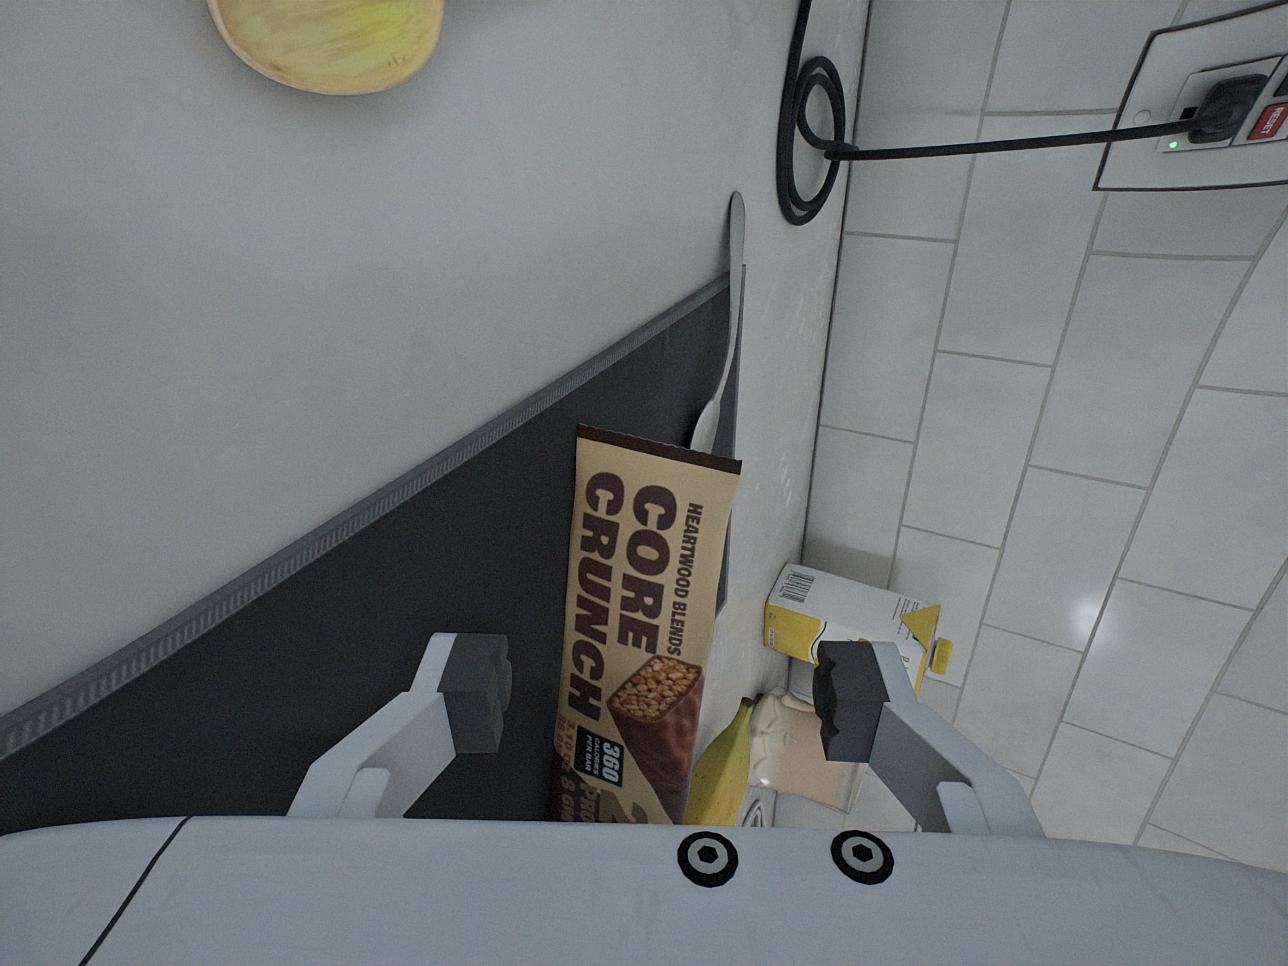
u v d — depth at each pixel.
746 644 0.557
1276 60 0.395
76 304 0.117
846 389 0.574
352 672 0.183
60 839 0.106
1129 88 0.421
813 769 0.577
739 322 0.372
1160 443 0.489
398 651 0.197
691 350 0.325
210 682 0.148
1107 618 0.560
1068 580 0.561
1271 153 0.408
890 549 0.621
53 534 0.121
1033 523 0.553
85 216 0.116
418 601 0.199
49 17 0.110
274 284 0.145
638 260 0.271
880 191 0.499
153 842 0.104
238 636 0.152
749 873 0.098
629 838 0.103
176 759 0.146
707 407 0.345
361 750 0.124
